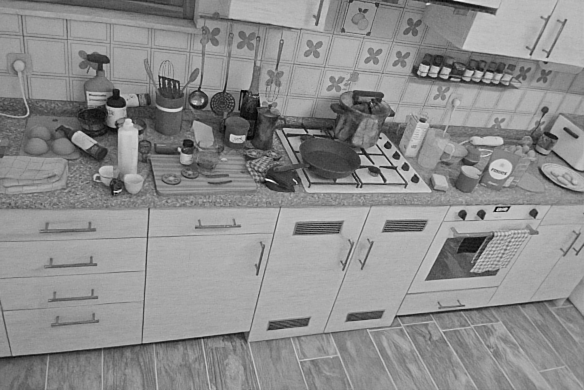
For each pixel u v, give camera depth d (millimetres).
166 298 1976
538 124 2788
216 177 1797
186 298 2011
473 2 1678
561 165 2649
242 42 2007
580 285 3098
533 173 2485
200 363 2205
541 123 2834
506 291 2755
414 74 2324
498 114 2688
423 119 2229
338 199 1895
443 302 2631
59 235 1636
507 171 2185
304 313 2322
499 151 2164
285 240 1974
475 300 2716
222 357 2255
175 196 1682
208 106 2138
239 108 2119
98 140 1852
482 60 2393
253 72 1967
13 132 1772
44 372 2006
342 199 1902
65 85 1905
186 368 2170
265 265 2031
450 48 2328
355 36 2141
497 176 2204
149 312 1997
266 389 2174
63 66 1859
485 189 2232
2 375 1950
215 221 1800
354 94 2107
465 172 2118
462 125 2659
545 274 2767
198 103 2068
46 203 1523
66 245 1670
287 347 2379
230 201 1735
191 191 1698
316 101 2286
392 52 2247
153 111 2058
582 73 2684
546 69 2458
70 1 1807
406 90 2402
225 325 2198
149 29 1869
